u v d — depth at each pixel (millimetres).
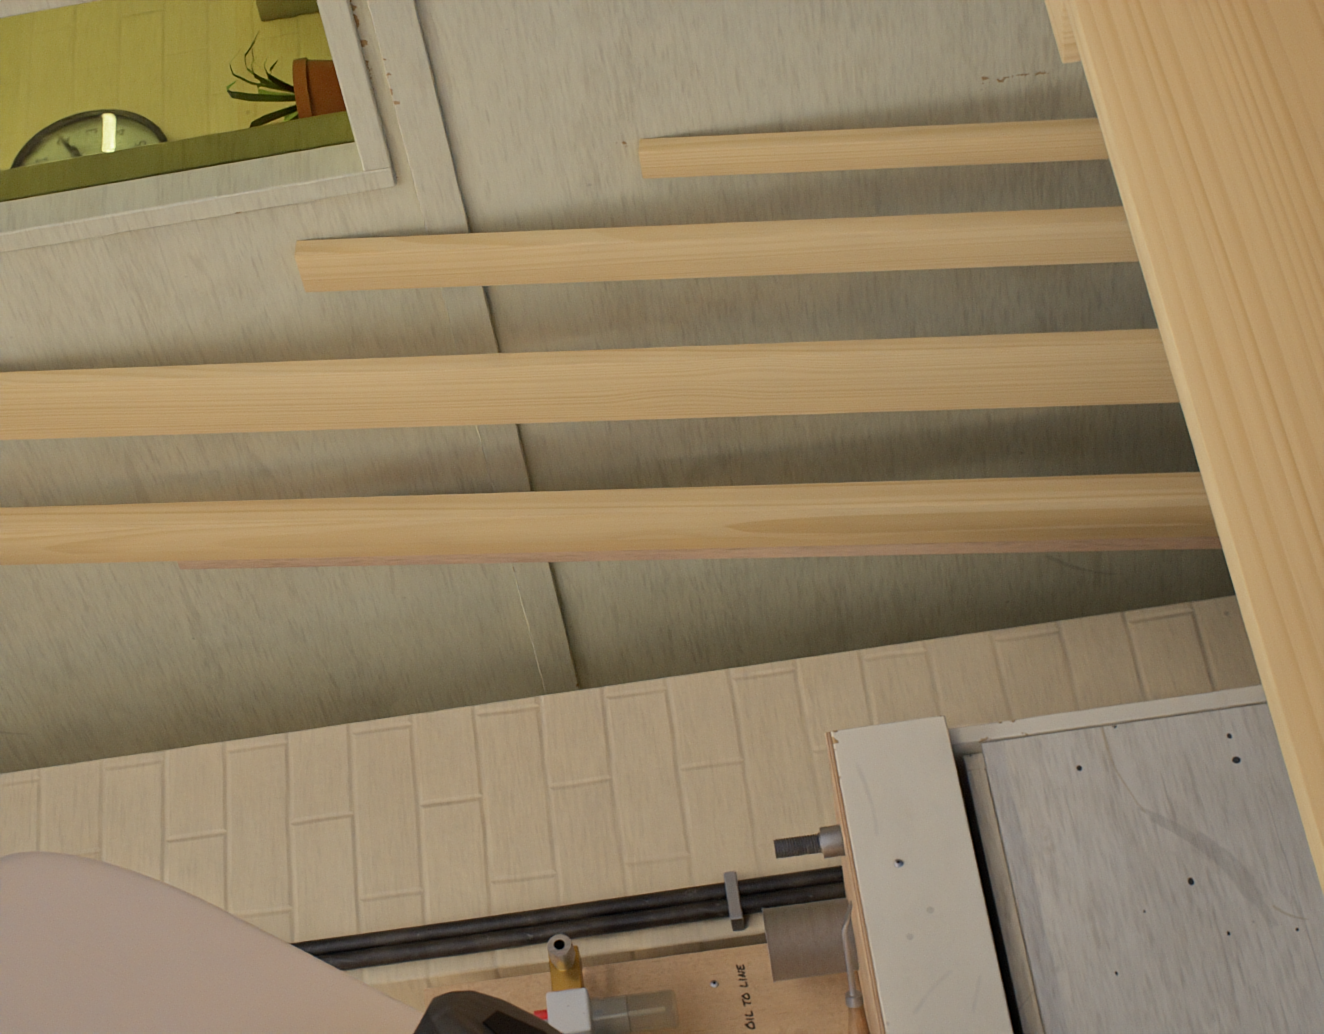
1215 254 1138
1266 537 1058
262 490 3393
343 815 3326
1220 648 3236
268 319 3169
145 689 3690
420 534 3121
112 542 3200
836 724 3272
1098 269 3155
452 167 2988
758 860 3180
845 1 2847
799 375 2977
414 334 3196
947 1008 2568
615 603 3586
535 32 2864
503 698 3734
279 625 3596
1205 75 1193
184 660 3645
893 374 2957
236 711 3734
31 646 3611
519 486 3389
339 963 3177
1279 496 1067
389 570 3519
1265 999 2538
